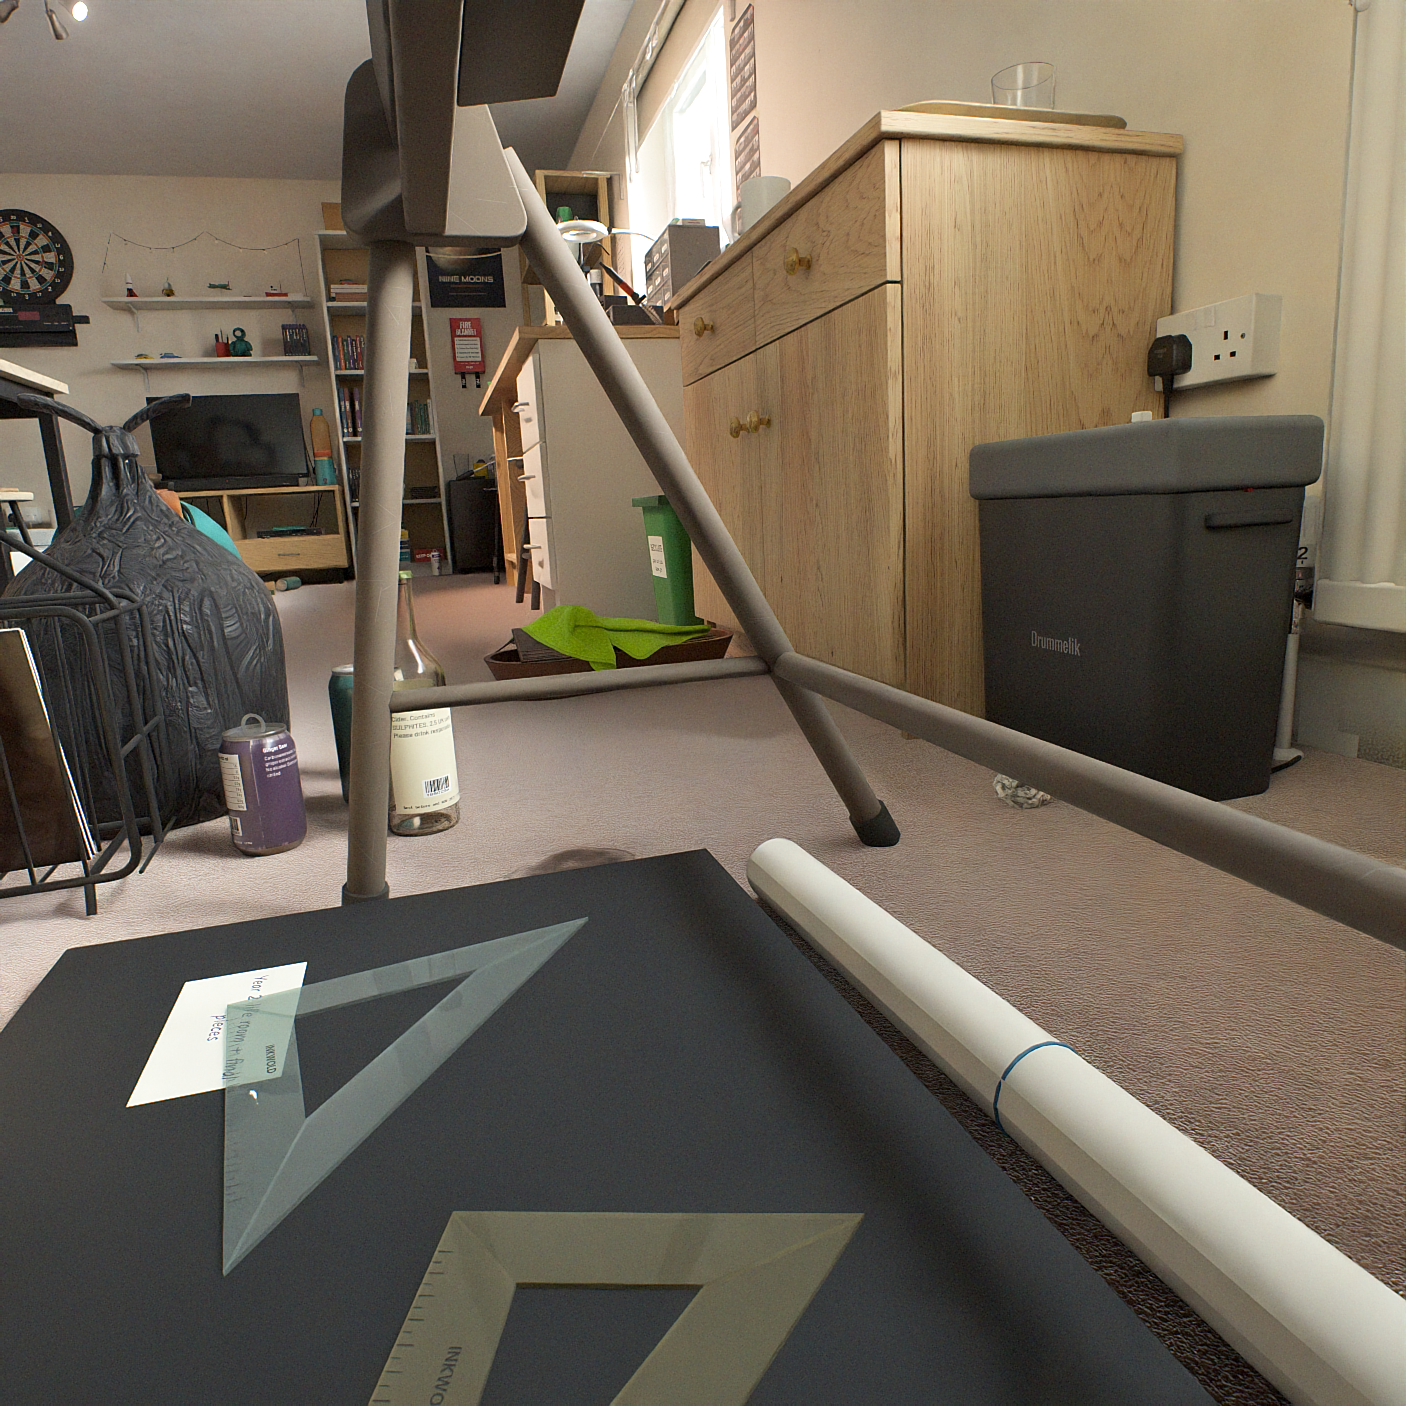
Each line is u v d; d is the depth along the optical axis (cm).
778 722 127.0
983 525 103.8
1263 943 59.2
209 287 482.9
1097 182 107.7
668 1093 43.4
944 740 48.4
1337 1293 28.2
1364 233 82.3
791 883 63.3
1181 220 112.7
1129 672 84.6
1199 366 107.8
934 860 76.1
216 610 92.3
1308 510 92.0
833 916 57.7
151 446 496.6
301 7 328.0
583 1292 32.4
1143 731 83.9
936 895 69.4
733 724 127.2
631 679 69.2
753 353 145.2
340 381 513.9
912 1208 35.5
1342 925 60.9
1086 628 89.5
